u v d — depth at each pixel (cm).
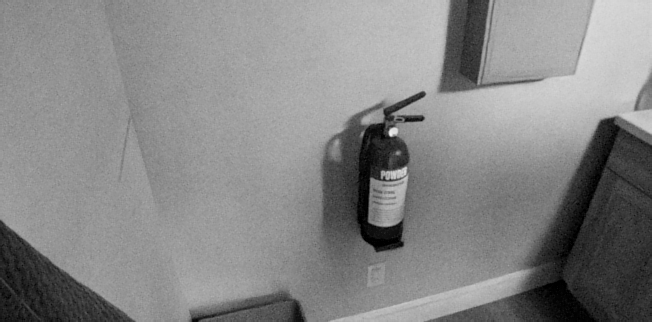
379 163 110.9
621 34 125.5
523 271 179.8
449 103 122.5
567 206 164.9
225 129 108.7
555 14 104.2
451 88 119.9
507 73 110.5
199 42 95.3
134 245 84.6
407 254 152.8
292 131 114.2
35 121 46.6
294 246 136.3
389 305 166.6
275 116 110.5
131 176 91.7
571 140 144.9
